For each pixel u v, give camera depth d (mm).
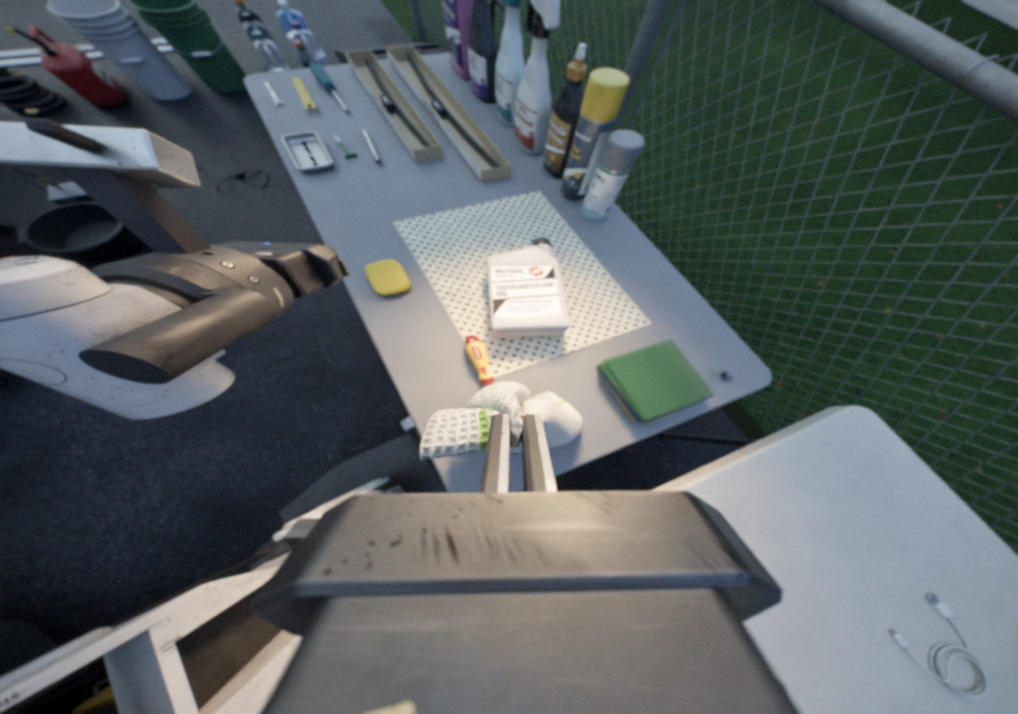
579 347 513
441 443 143
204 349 163
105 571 913
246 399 1128
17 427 1036
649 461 1157
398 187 618
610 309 547
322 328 1255
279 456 1065
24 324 129
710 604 52
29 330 130
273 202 1478
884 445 492
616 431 467
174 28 1455
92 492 984
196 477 1022
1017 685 385
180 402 186
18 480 981
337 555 57
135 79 1585
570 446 453
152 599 897
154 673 228
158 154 157
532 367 495
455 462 432
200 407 1105
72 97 1637
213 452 1054
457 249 570
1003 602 420
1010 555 443
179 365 151
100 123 1583
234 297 189
